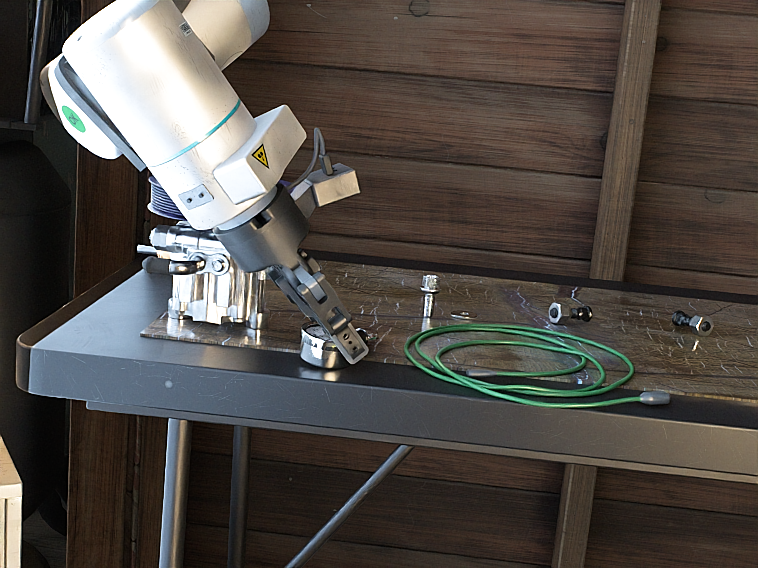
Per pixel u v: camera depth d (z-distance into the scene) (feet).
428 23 5.324
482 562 5.885
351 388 3.326
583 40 5.278
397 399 3.320
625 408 3.319
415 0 5.307
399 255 5.575
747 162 5.330
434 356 3.639
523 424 3.303
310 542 4.463
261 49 5.419
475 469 5.770
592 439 3.294
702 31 5.223
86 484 5.662
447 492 5.815
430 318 4.110
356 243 5.582
